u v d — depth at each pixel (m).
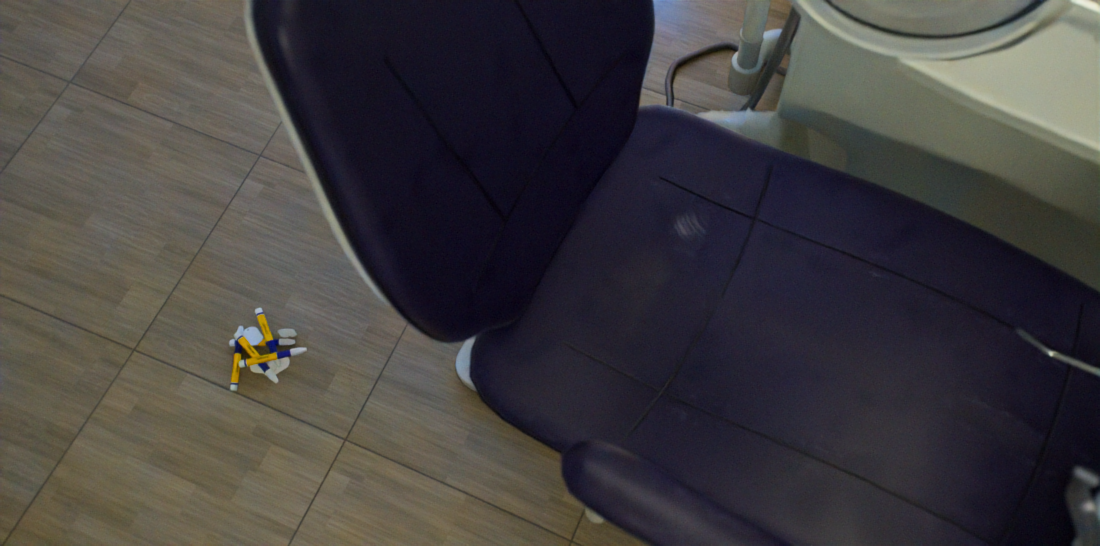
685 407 1.245
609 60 1.240
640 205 1.374
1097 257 1.457
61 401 1.942
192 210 2.088
